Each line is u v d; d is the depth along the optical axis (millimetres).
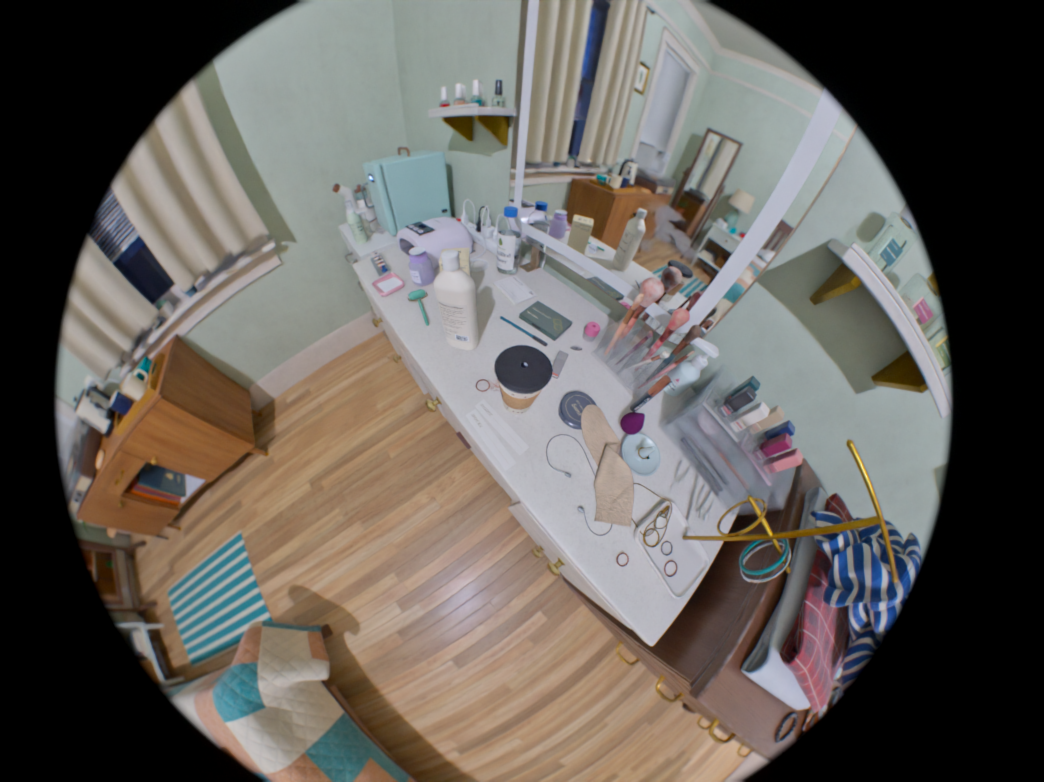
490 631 741
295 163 511
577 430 396
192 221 317
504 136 422
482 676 636
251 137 314
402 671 615
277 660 329
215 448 686
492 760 394
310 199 664
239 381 944
